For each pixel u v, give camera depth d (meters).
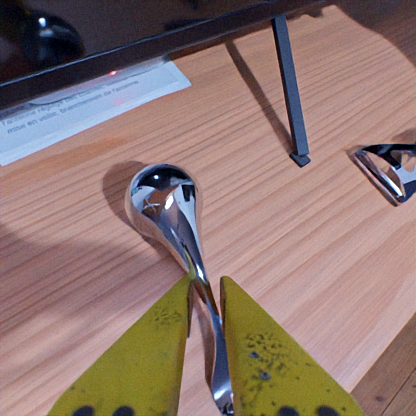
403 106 0.268
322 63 0.282
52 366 0.138
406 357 1.124
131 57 0.160
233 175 0.204
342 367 0.155
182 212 0.137
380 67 0.292
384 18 0.341
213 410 0.138
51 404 0.131
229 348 0.096
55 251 0.163
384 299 0.176
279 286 0.171
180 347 0.087
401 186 0.221
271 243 0.184
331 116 0.247
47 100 0.192
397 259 0.190
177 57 0.256
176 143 0.211
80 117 0.199
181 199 0.139
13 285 0.152
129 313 0.153
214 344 0.152
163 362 0.071
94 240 0.169
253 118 0.233
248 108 0.238
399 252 0.193
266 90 0.252
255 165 0.211
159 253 0.171
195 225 0.141
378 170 0.218
